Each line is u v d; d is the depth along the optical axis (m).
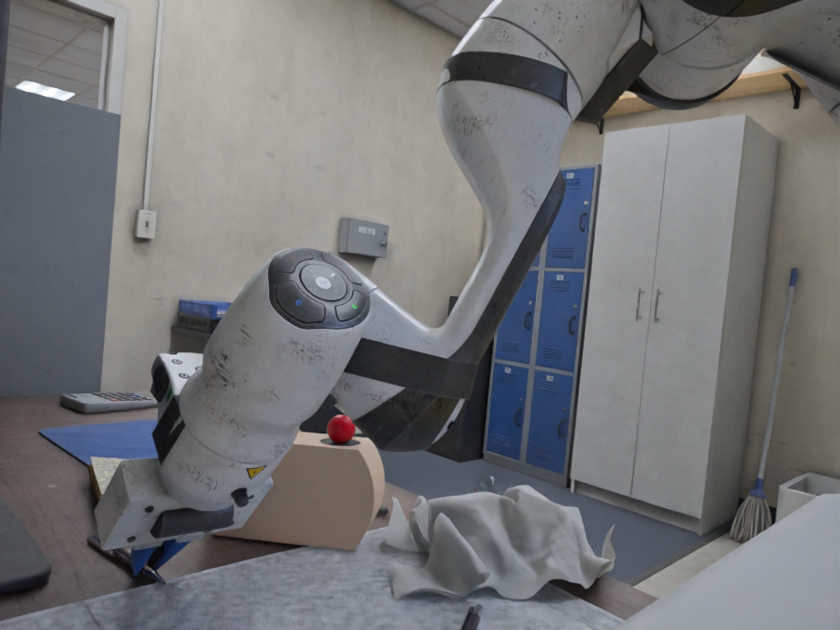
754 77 3.004
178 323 2.937
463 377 0.462
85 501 0.696
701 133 2.930
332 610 0.504
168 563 0.567
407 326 0.472
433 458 3.806
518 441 3.662
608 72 0.486
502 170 0.459
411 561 0.610
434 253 4.174
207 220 3.039
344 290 0.392
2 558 0.519
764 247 3.134
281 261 0.384
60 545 0.583
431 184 4.096
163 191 2.877
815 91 0.481
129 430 1.002
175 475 0.426
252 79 3.138
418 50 3.908
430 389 0.450
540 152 0.460
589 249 3.382
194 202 2.985
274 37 3.203
